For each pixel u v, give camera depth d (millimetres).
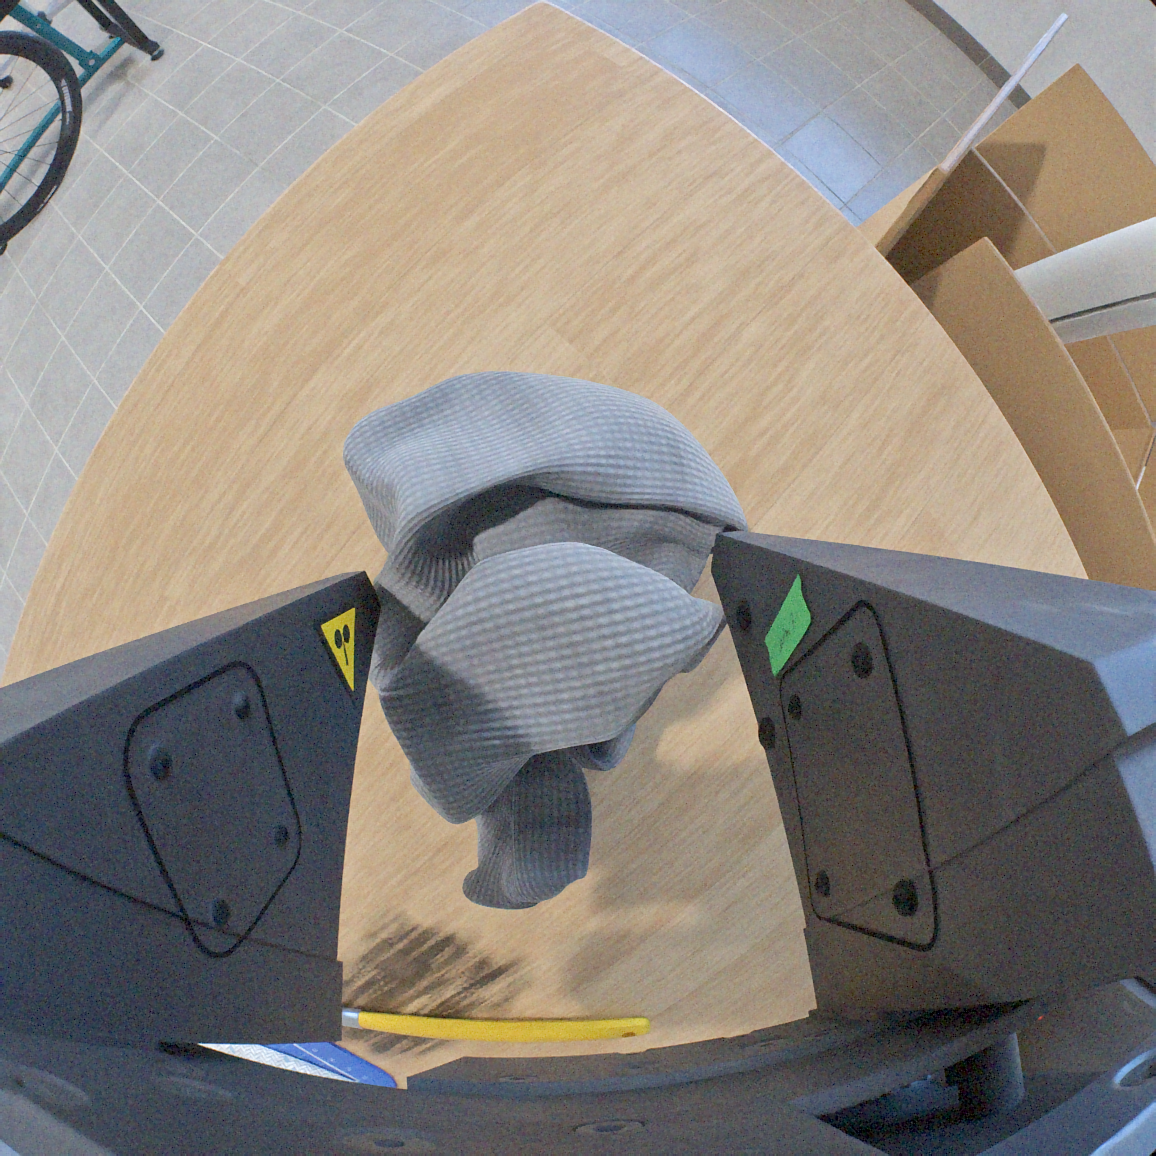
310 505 150
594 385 113
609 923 176
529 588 93
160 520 147
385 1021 171
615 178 141
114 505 145
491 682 99
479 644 96
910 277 430
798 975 188
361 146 134
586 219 142
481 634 96
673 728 166
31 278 850
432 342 146
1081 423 166
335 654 90
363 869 168
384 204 138
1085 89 147
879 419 155
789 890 179
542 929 175
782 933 182
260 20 785
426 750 107
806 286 148
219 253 906
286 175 888
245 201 890
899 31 866
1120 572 197
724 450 154
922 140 933
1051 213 242
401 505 92
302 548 152
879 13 854
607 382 150
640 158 140
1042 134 201
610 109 136
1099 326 203
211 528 149
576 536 104
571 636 92
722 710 166
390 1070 187
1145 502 275
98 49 713
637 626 91
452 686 100
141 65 763
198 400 143
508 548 101
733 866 175
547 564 93
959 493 160
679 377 151
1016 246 291
